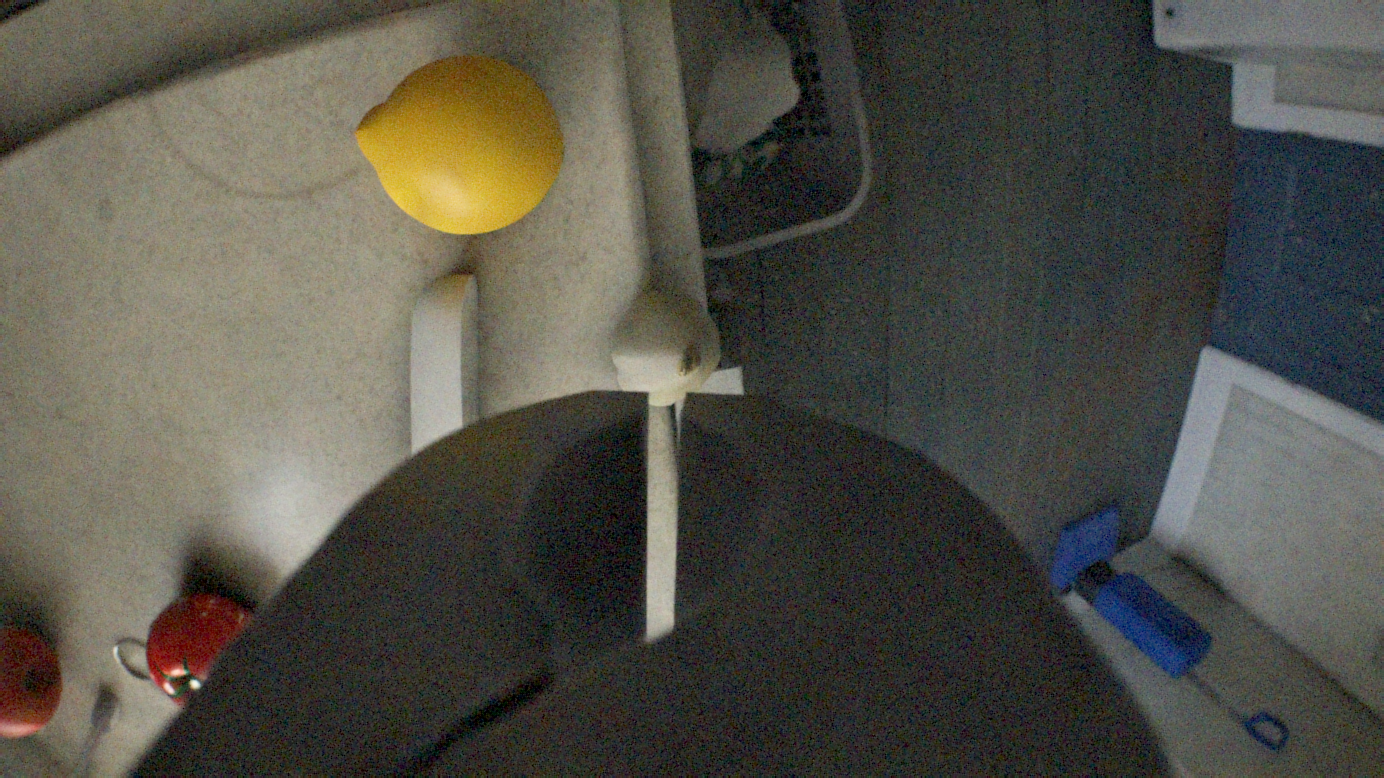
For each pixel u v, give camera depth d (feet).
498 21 0.645
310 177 0.651
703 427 0.265
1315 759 3.636
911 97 3.948
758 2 3.437
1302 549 4.889
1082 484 6.249
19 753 0.800
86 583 0.735
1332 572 4.468
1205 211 5.260
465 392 0.719
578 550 0.245
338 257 0.700
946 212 4.381
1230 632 5.509
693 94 2.873
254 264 0.668
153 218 0.599
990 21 3.851
